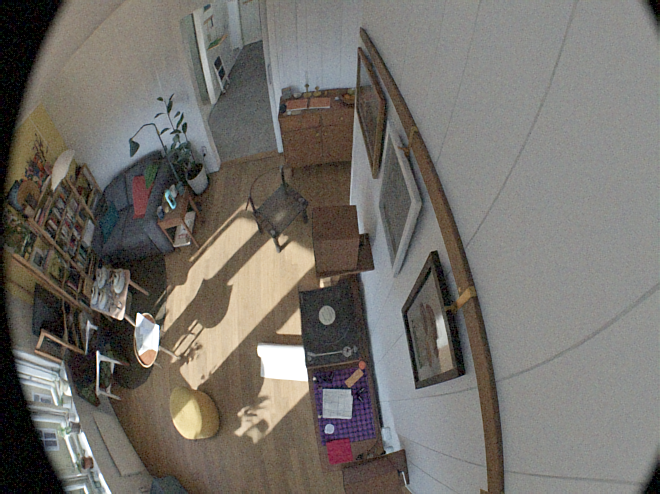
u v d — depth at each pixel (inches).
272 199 95.15
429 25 14.37
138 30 37.38
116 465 24.88
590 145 4.48
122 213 80.93
